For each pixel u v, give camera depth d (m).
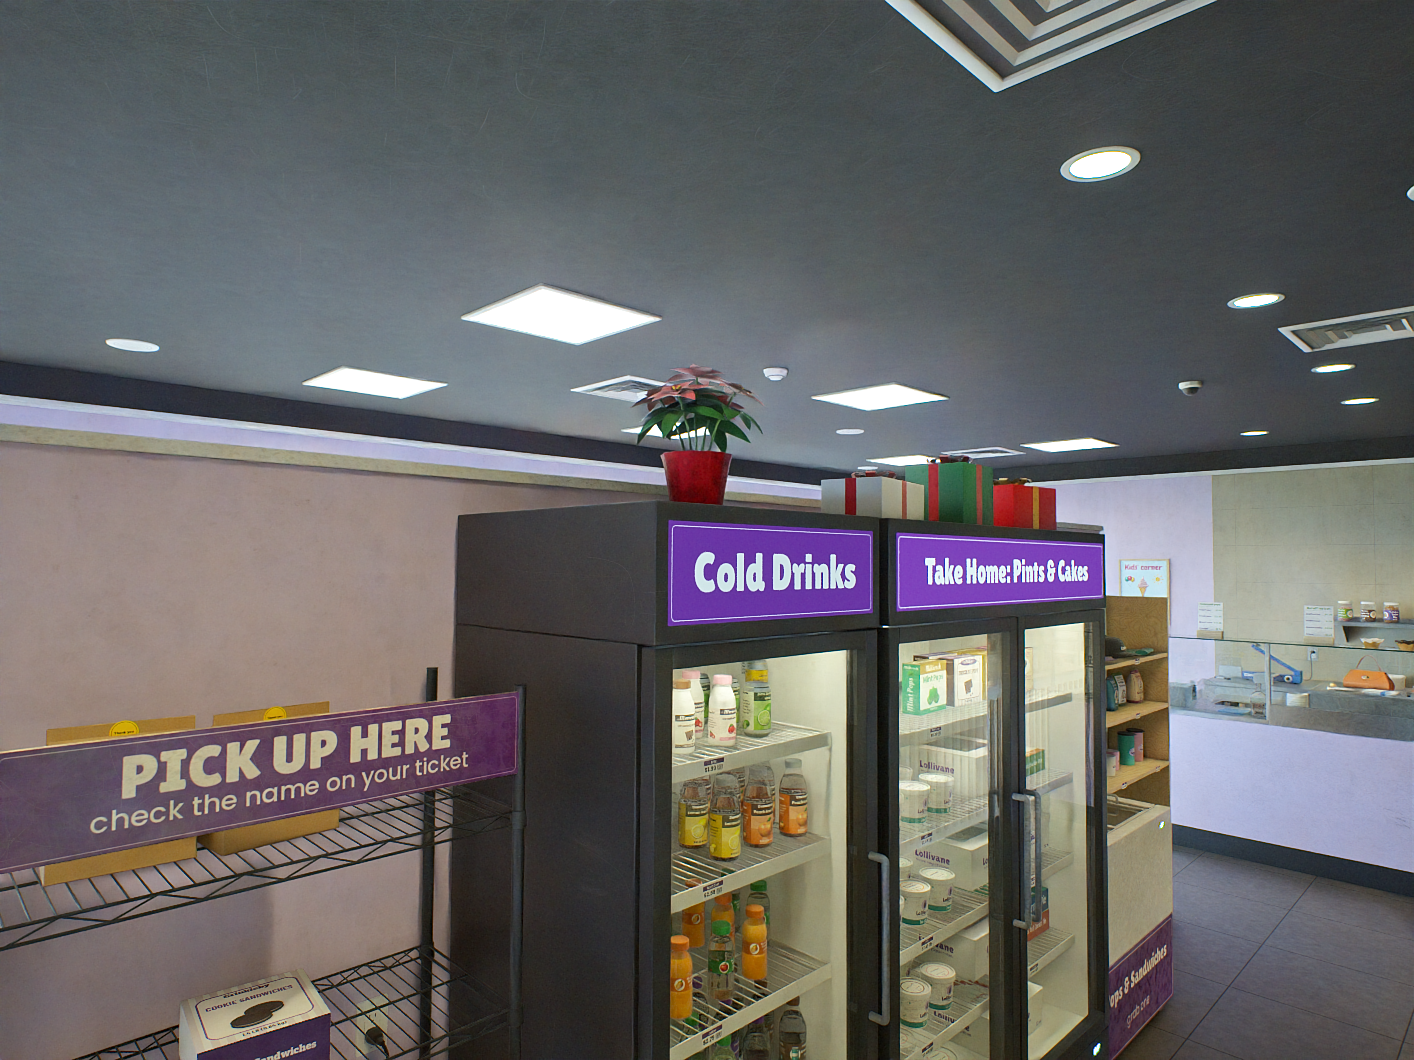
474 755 1.591
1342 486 7.140
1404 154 2.142
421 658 1.969
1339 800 5.026
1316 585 7.247
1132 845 3.264
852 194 2.395
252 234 2.716
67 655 1.504
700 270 3.024
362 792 1.442
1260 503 7.561
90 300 3.420
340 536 1.845
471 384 4.994
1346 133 2.041
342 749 1.420
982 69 1.769
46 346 4.164
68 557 1.508
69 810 1.160
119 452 1.565
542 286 3.175
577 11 1.607
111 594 1.551
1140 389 5.015
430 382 4.889
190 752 1.263
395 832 1.915
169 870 1.605
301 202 2.471
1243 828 5.372
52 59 1.772
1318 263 2.915
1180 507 8.026
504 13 1.614
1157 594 8.134
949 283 3.147
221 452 1.671
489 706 1.615
